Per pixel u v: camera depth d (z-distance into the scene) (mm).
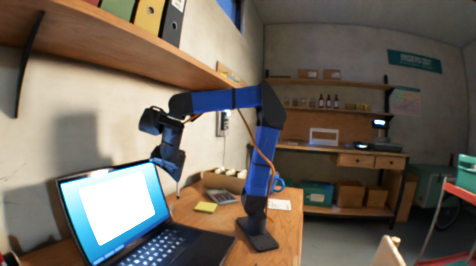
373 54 1949
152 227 453
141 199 452
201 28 964
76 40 262
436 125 1603
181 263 348
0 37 124
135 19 291
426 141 1692
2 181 186
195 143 1032
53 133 333
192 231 495
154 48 371
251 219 503
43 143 305
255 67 2155
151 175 519
